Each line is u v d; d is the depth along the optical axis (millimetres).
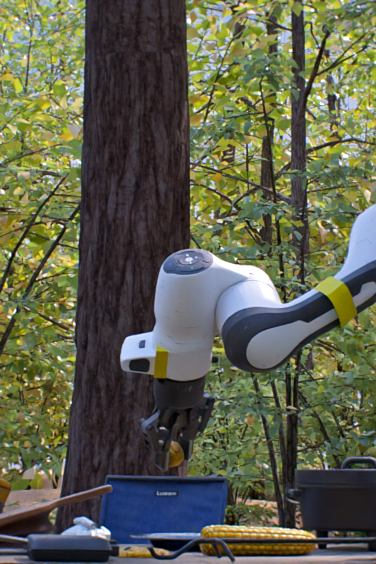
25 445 11611
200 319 2045
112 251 7177
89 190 7321
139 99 7243
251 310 1993
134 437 7052
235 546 2221
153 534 2501
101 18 7365
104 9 7352
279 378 12701
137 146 7215
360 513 2372
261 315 1982
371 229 2042
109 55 7306
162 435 2169
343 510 2378
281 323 1984
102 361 7131
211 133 10743
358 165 10495
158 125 7250
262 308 1994
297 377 11126
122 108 7244
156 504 5949
